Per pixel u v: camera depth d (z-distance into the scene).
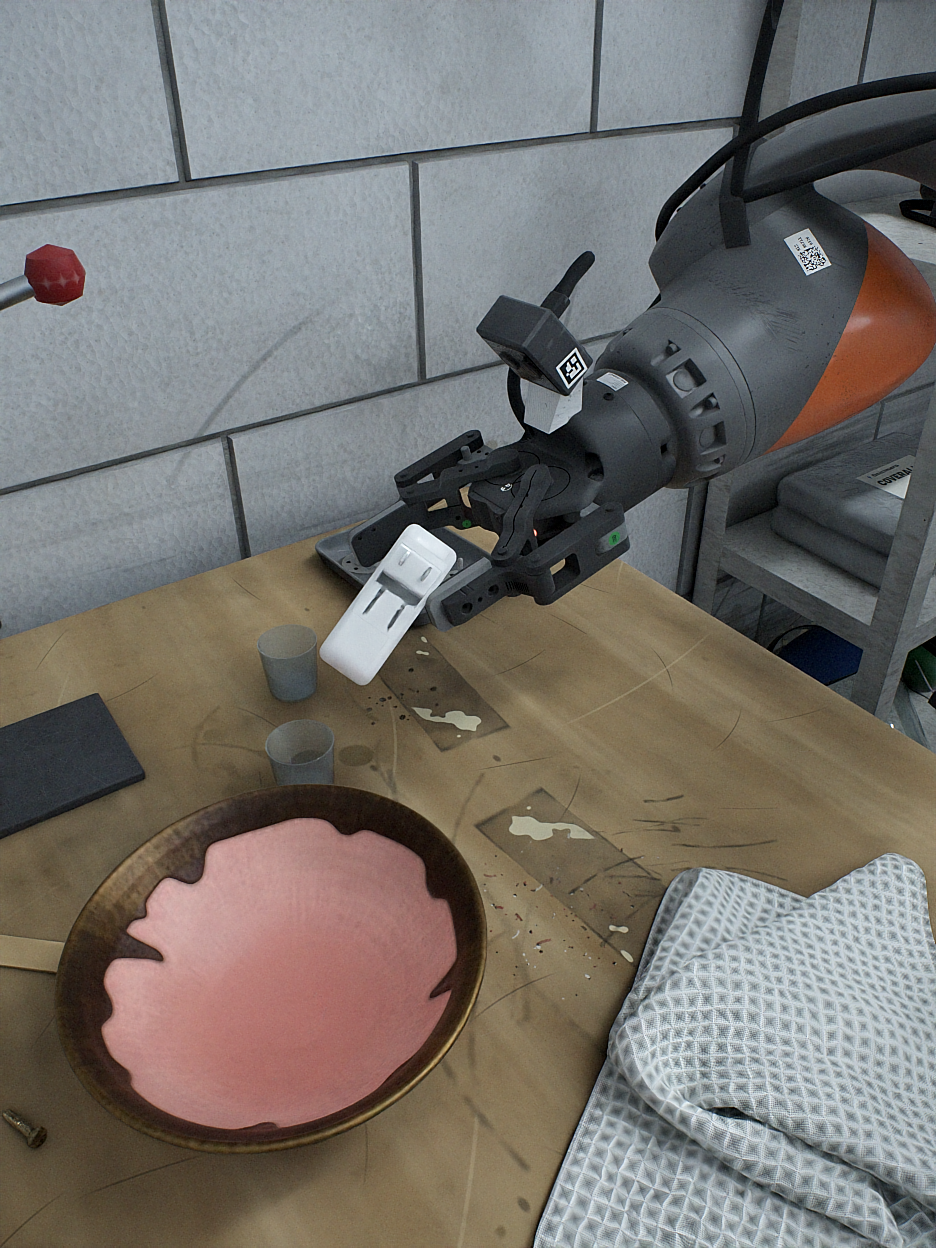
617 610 0.763
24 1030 0.463
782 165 0.497
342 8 0.703
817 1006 0.438
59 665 0.712
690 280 0.530
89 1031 0.367
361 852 0.463
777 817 0.575
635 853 0.553
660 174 0.952
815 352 0.508
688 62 0.907
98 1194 0.398
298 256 0.776
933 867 0.540
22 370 0.694
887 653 1.074
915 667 1.585
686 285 0.530
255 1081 0.394
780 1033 0.429
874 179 1.146
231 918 0.455
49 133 0.632
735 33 0.923
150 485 0.795
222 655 0.720
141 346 0.737
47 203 0.658
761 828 0.568
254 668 0.706
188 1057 0.397
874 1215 0.369
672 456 0.512
